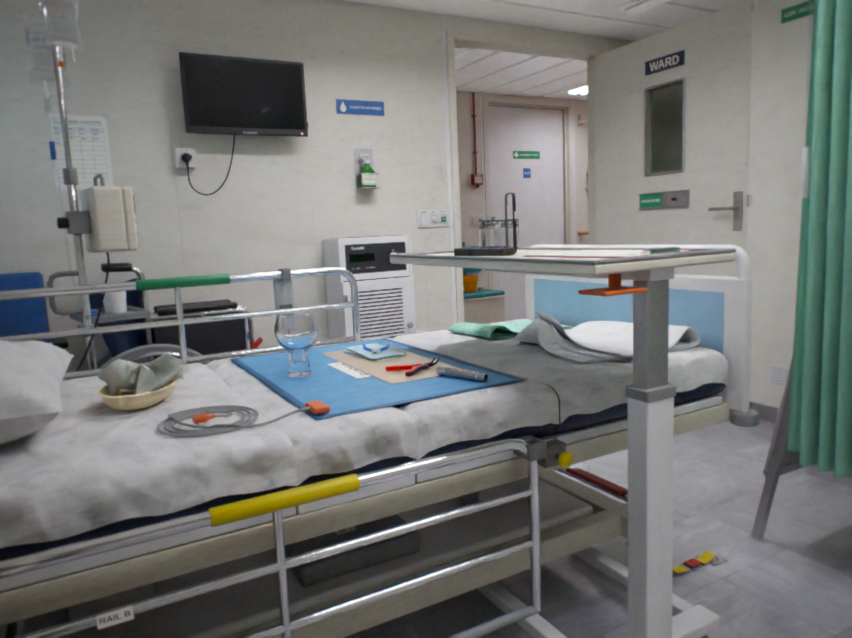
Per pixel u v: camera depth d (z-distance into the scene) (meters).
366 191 3.251
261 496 1.074
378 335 3.093
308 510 1.163
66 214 1.966
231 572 1.496
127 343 2.587
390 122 3.279
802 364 1.625
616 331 1.869
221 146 2.890
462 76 4.763
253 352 1.966
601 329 1.919
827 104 1.460
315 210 3.131
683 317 1.824
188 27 2.776
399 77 3.279
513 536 1.632
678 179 3.435
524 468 1.401
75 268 2.656
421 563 1.507
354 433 1.185
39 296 1.678
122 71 2.670
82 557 0.942
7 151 2.504
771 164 2.922
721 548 1.954
